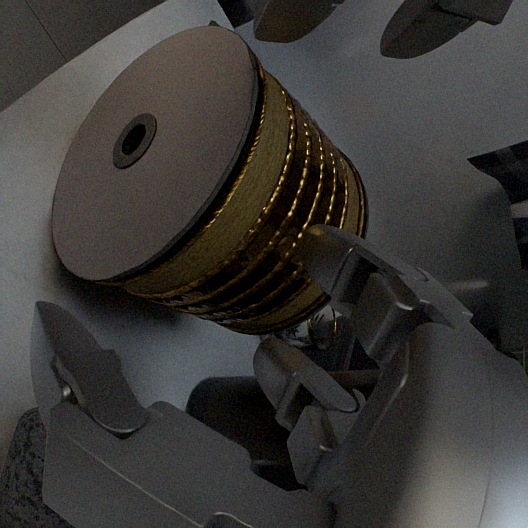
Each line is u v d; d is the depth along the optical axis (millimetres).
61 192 230
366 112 438
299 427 163
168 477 74
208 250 180
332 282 168
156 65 218
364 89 421
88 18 1347
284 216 194
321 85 432
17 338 207
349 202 239
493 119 395
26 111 223
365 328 140
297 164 194
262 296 219
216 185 161
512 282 530
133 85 225
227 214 174
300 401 185
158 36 321
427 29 155
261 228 189
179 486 73
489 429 73
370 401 107
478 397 80
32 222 223
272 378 189
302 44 406
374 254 156
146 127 199
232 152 162
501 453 69
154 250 168
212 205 170
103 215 197
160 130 194
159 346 289
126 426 81
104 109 234
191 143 177
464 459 68
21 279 214
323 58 411
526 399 85
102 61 273
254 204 180
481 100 386
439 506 61
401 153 458
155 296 206
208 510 70
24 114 222
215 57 190
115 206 193
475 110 396
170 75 206
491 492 63
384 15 361
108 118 227
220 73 184
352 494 72
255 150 172
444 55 369
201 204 162
